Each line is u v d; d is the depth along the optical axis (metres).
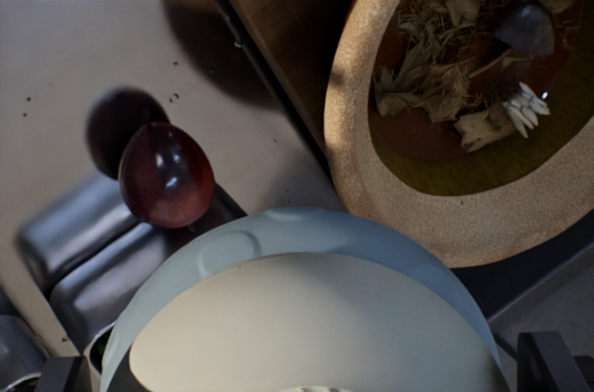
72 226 0.614
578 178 0.658
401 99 0.599
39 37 0.550
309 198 0.689
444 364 0.202
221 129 0.631
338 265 0.214
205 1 0.586
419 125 0.630
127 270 0.609
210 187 0.591
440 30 0.599
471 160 0.657
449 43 0.603
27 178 0.586
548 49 0.603
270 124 0.646
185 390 0.199
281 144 0.657
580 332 0.722
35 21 0.545
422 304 0.211
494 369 0.214
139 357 0.210
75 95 0.576
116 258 0.618
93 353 0.646
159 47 0.586
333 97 0.530
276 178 0.668
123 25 0.569
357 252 0.250
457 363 0.204
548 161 0.656
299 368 0.195
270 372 0.195
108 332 0.617
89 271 0.618
